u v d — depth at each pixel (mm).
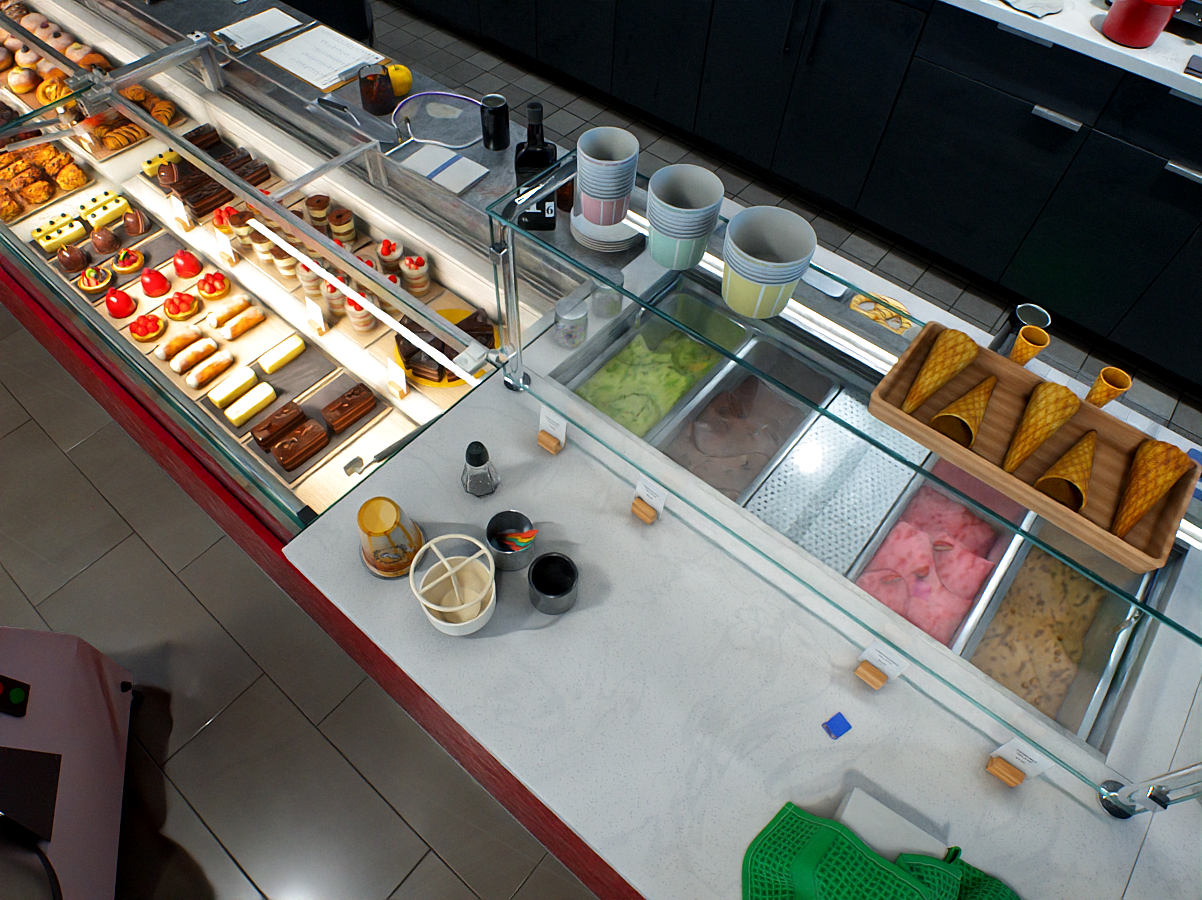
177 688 1826
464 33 3677
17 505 2105
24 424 2269
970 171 2432
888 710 975
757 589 1070
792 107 2710
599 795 906
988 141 2335
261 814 1669
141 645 1885
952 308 2677
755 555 1101
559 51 3271
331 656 1885
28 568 1995
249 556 1992
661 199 896
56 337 1716
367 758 1747
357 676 1858
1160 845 885
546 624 1031
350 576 1063
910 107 2430
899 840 841
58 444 2231
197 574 2002
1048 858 876
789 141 2806
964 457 733
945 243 2649
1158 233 2175
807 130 2728
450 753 1638
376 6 3860
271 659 1876
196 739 1758
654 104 3115
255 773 1719
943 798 913
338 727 1786
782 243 863
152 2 2198
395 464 1175
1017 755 899
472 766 1482
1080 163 2199
